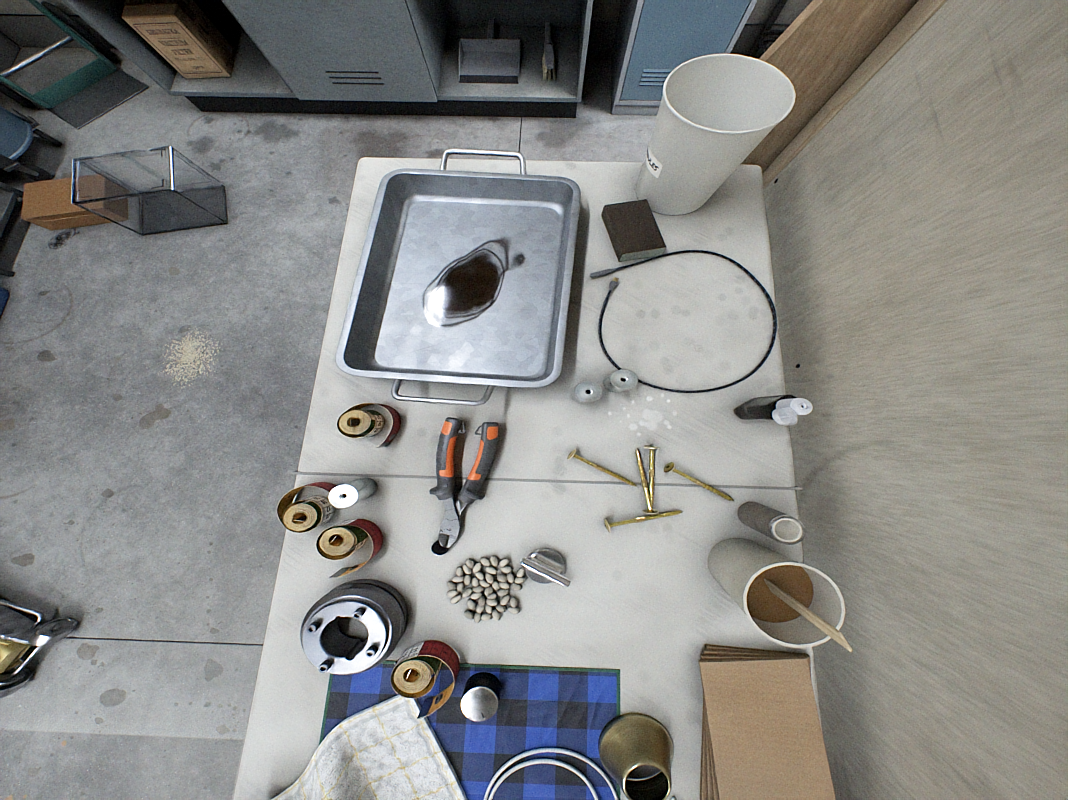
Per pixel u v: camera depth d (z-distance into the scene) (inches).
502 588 13.57
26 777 36.17
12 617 38.05
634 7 40.68
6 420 44.43
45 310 47.75
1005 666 8.94
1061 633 8.03
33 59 52.50
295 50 43.39
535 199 17.20
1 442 43.82
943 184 10.90
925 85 11.57
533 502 14.44
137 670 38.22
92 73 55.27
